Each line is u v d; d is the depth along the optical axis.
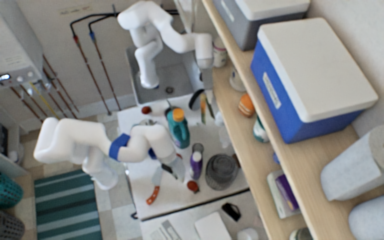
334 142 0.767
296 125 0.671
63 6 1.684
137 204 1.430
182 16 1.379
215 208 1.432
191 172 1.428
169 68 2.402
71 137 0.901
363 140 0.539
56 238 2.207
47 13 1.688
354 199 0.686
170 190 1.472
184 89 2.296
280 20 0.839
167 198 1.451
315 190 0.697
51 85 2.269
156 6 1.203
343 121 0.713
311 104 0.618
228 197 1.468
